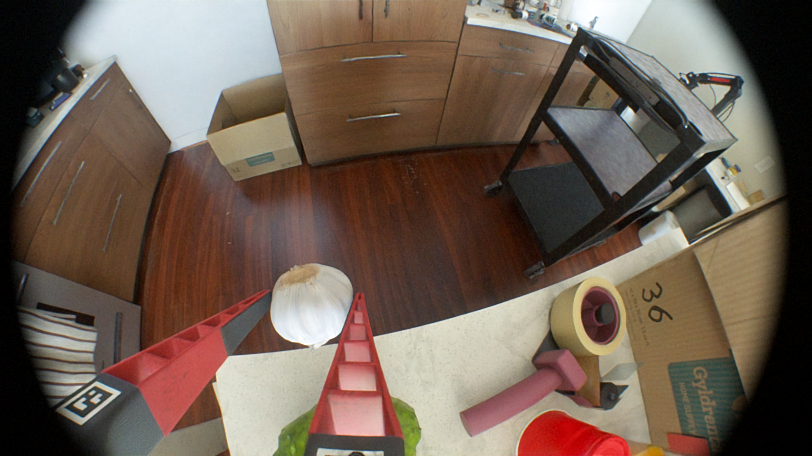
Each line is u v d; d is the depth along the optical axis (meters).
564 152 1.786
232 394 0.230
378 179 1.509
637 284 0.273
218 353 0.083
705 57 0.844
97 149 0.757
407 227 1.380
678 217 1.237
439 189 1.506
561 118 0.908
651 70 0.557
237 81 1.314
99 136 0.762
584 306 0.295
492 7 0.868
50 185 0.502
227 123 1.372
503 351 0.279
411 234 1.363
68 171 0.590
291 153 1.418
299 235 1.317
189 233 1.266
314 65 0.887
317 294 0.121
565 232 1.211
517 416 0.242
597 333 0.274
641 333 0.261
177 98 1.213
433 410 0.245
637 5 1.078
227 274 1.185
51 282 0.465
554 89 0.812
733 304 0.127
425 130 1.389
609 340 0.237
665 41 1.075
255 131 1.182
